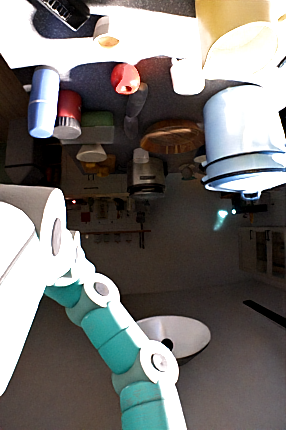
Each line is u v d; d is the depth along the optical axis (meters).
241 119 0.531
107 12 0.324
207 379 1.172
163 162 1.265
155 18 0.341
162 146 1.011
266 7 0.219
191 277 3.402
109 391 1.116
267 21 0.217
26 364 1.348
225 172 0.560
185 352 0.809
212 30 0.253
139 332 0.084
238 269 3.503
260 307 2.152
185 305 2.635
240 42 0.320
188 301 2.775
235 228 3.561
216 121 0.588
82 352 1.584
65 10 0.292
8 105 1.896
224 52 0.338
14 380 1.171
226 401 0.970
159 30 0.370
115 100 0.638
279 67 0.451
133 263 3.324
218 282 3.443
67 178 2.747
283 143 0.523
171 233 3.431
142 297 3.077
